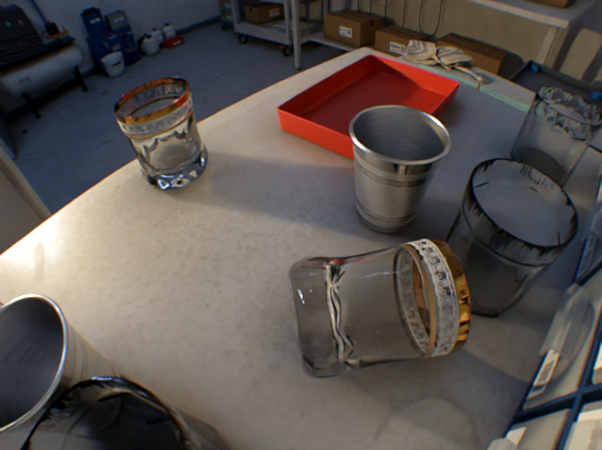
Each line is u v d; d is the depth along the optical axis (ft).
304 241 0.924
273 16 9.355
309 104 1.339
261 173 1.112
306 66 8.341
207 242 0.934
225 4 10.064
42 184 5.856
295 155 1.166
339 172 1.100
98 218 1.016
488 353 0.694
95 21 8.062
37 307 0.516
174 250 0.920
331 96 1.414
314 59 8.650
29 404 0.514
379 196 0.806
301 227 0.956
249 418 0.635
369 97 1.404
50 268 0.889
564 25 3.436
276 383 0.683
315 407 0.648
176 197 1.057
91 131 7.002
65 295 0.827
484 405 0.619
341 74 1.419
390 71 1.526
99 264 0.895
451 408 0.624
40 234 0.984
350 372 0.693
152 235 0.958
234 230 0.958
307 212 0.992
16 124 7.973
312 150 1.181
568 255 0.850
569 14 3.658
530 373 0.649
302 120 1.145
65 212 1.046
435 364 0.691
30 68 7.163
